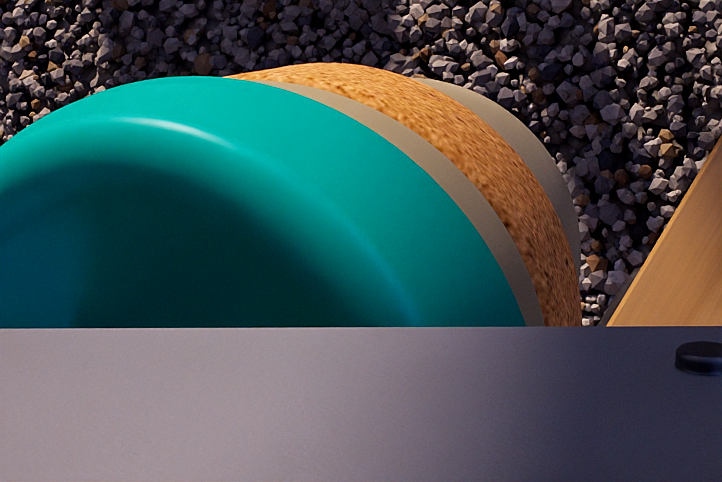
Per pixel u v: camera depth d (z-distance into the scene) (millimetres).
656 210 1447
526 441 176
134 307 261
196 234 250
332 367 196
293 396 188
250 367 196
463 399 187
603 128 1460
